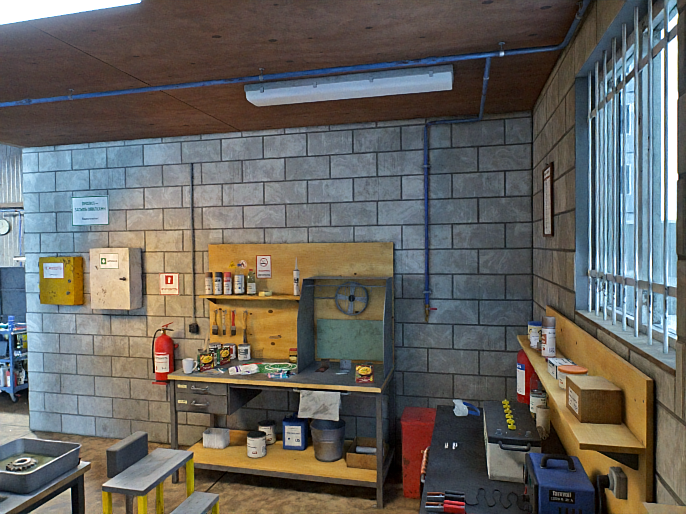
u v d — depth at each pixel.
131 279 4.437
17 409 5.591
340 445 3.718
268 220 4.258
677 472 1.209
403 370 4.002
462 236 3.861
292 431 3.913
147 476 2.389
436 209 3.904
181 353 4.501
